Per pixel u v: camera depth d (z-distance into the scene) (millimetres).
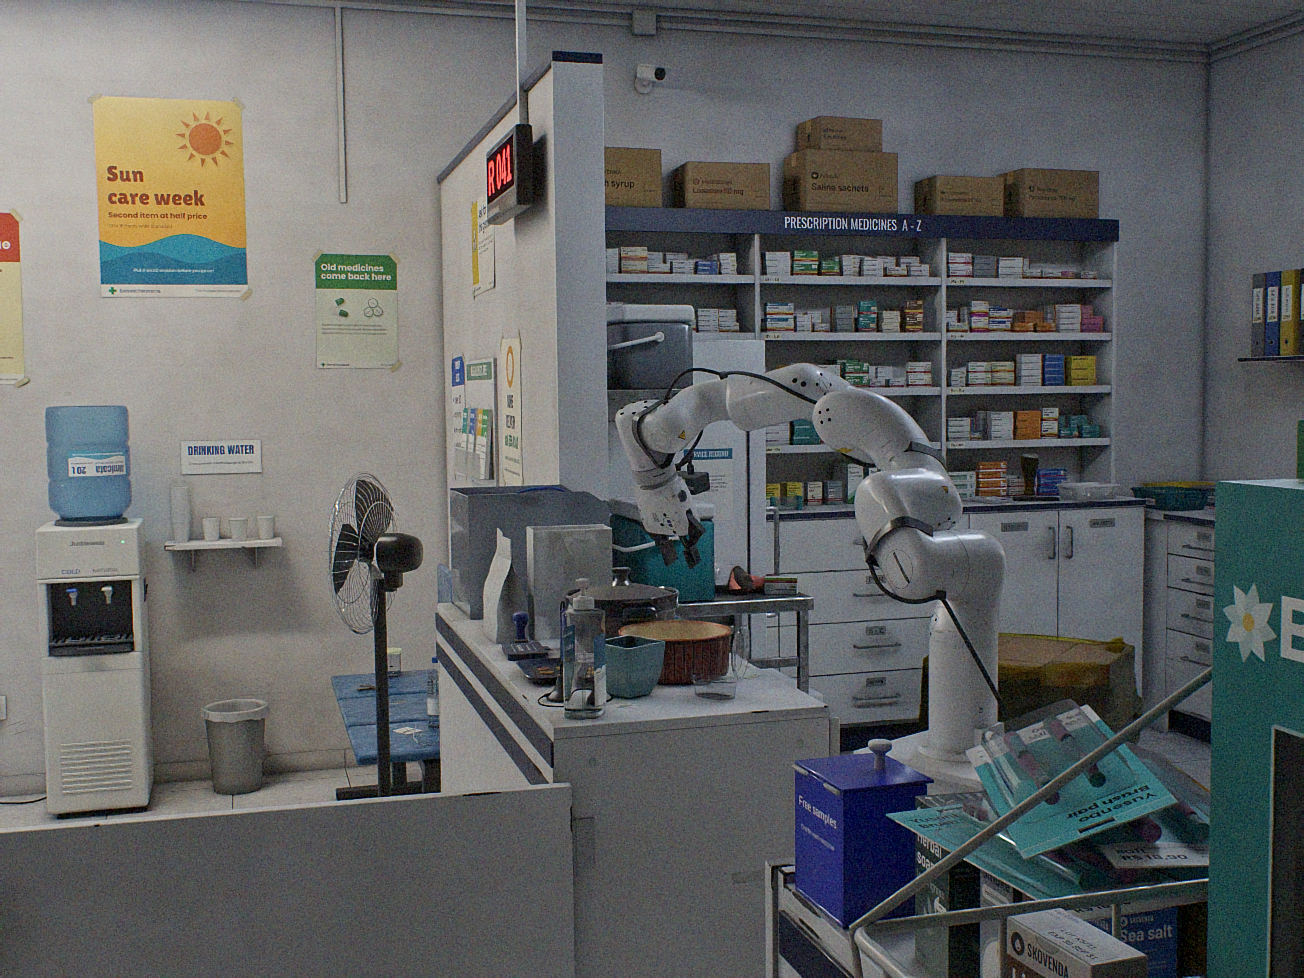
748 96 5635
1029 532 5615
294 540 5250
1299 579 443
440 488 5391
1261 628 461
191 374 5108
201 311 5103
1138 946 809
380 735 3636
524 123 3700
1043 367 5885
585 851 2129
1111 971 436
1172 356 6274
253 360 5166
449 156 5317
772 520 5295
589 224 3399
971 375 5762
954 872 983
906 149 5844
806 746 2223
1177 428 6306
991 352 6007
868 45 5766
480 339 4541
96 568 4704
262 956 1985
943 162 5896
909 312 5669
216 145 5078
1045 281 5805
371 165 5239
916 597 1902
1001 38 5933
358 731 4193
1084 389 5891
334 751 5335
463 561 3160
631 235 5527
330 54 5171
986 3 5485
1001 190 5734
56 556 4666
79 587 4798
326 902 2002
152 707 5146
